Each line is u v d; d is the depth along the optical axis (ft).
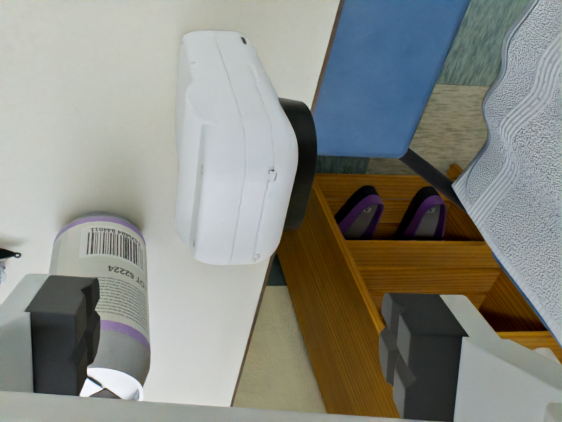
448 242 3.778
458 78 4.130
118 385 1.012
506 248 1.844
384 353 0.358
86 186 1.245
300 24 1.073
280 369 4.048
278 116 0.769
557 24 1.662
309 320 4.088
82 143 1.180
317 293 3.958
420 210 4.359
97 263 1.127
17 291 0.349
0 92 1.097
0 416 0.201
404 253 3.759
